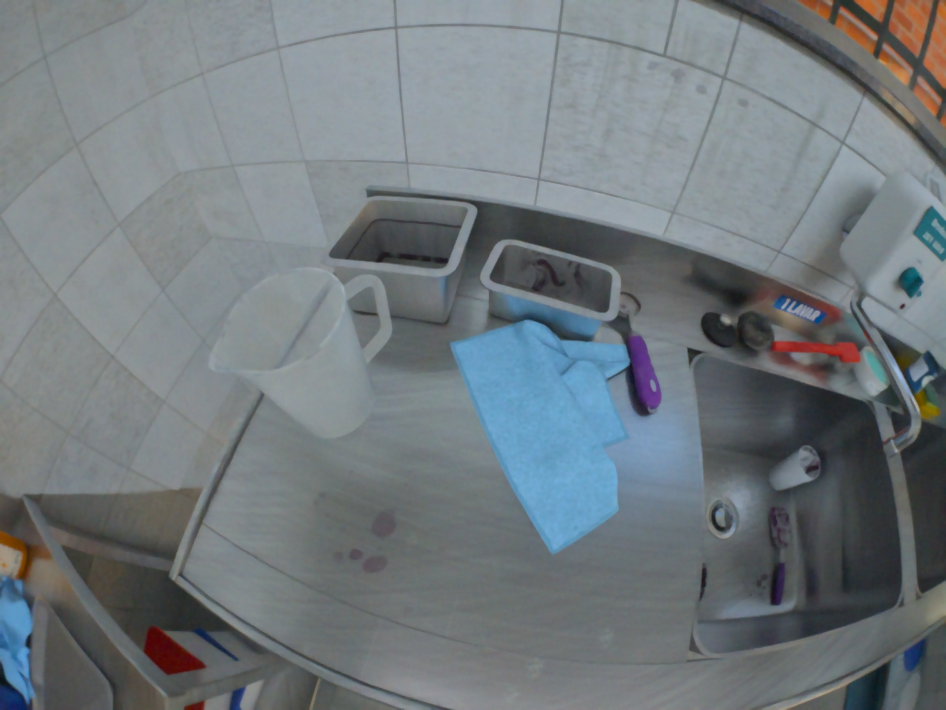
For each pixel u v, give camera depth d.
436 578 0.267
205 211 0.622
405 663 0.217
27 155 0.157
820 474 0.472
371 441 0.345
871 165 0.222
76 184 0.287
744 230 0.392
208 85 0.365
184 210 0.582
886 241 0.207
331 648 0.217
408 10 0.278
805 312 0.431
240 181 0.538
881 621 0.154
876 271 0.229
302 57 0.335
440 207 0.446
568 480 0.324
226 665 0.301
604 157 0.386
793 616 0.341
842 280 0.369
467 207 0.438
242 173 0.521
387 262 0.514
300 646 0.213
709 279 0.461
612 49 0.274
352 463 0.329
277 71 0.352
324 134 0.438
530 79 0.329
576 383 0.383
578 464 0.331
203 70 0.340
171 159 0.494
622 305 0.473
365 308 0.441
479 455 0.342
